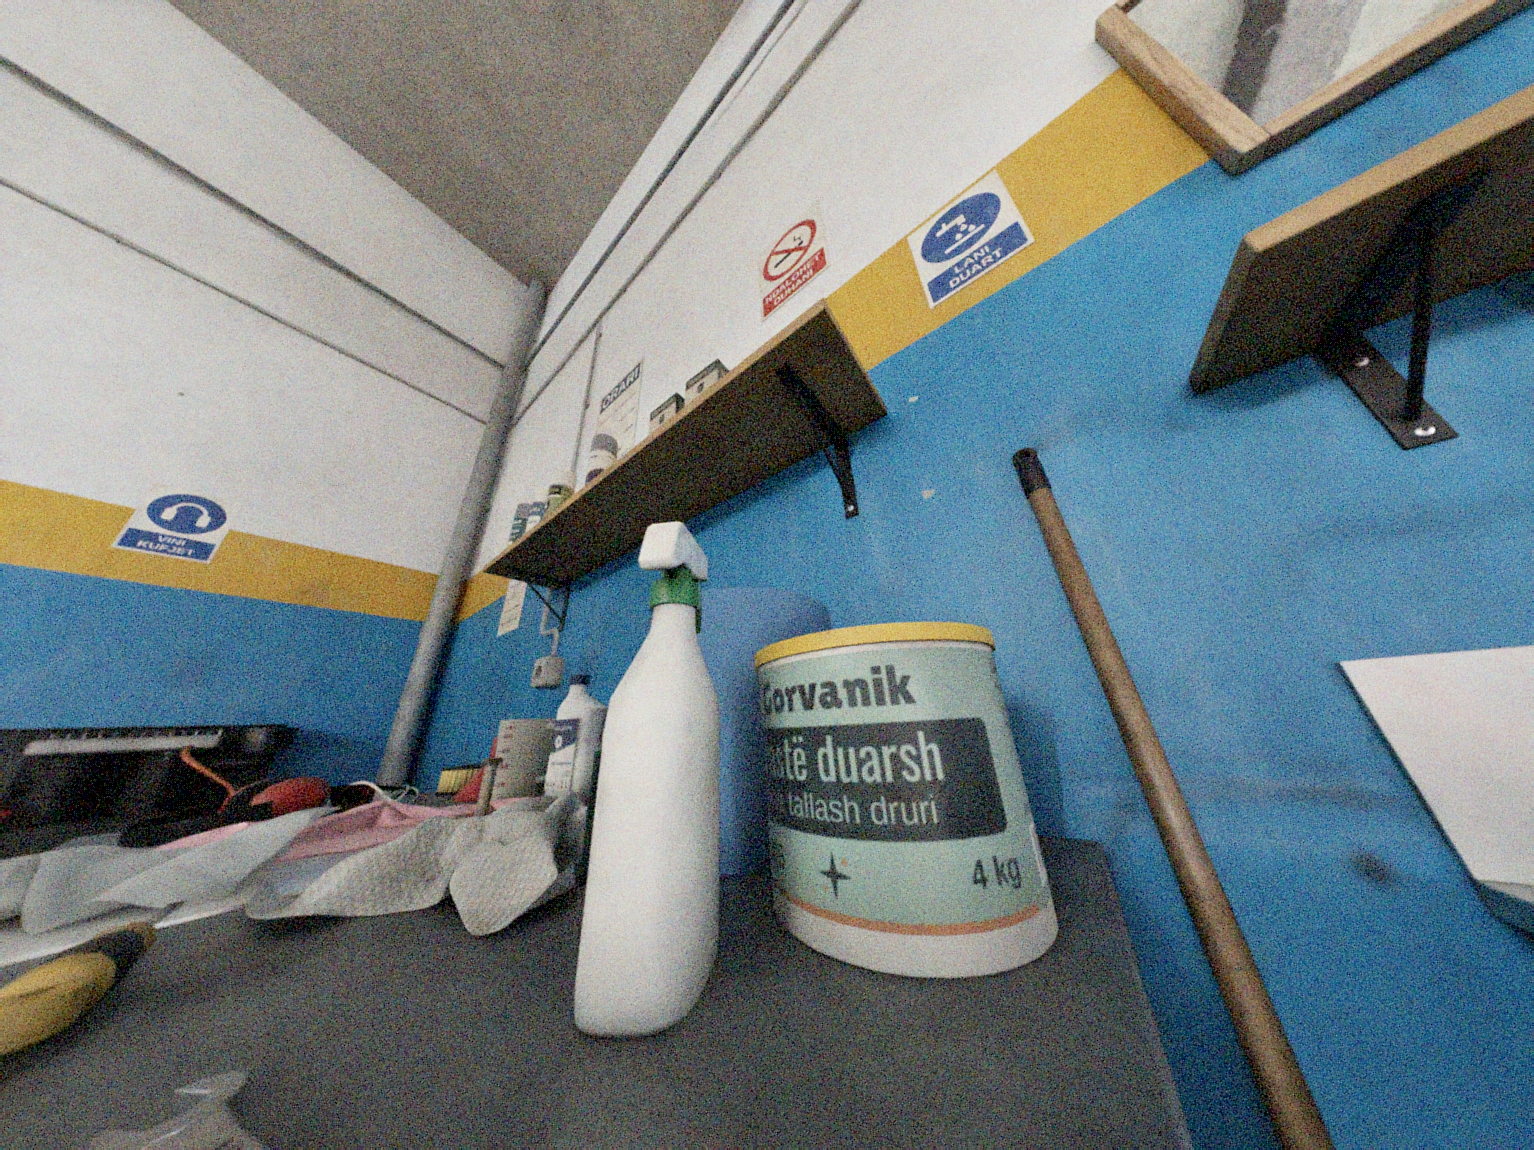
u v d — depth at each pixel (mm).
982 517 482
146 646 1299
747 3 1780
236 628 1455
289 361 1766
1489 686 248
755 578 705
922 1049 136
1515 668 245
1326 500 315
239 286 1701
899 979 174
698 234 1361
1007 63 666
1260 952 277
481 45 1910
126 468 1357
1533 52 312
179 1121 118
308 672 1568
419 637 1821
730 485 776
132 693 1257
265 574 1545
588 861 184
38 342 1287
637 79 2035
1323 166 372
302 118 2057
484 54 1936
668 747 185
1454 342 297
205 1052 153
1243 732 309
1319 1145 201
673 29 1896
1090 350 457
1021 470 446
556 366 2175
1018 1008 153
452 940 230
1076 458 435
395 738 1638
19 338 1262
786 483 723
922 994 163
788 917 219
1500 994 224
